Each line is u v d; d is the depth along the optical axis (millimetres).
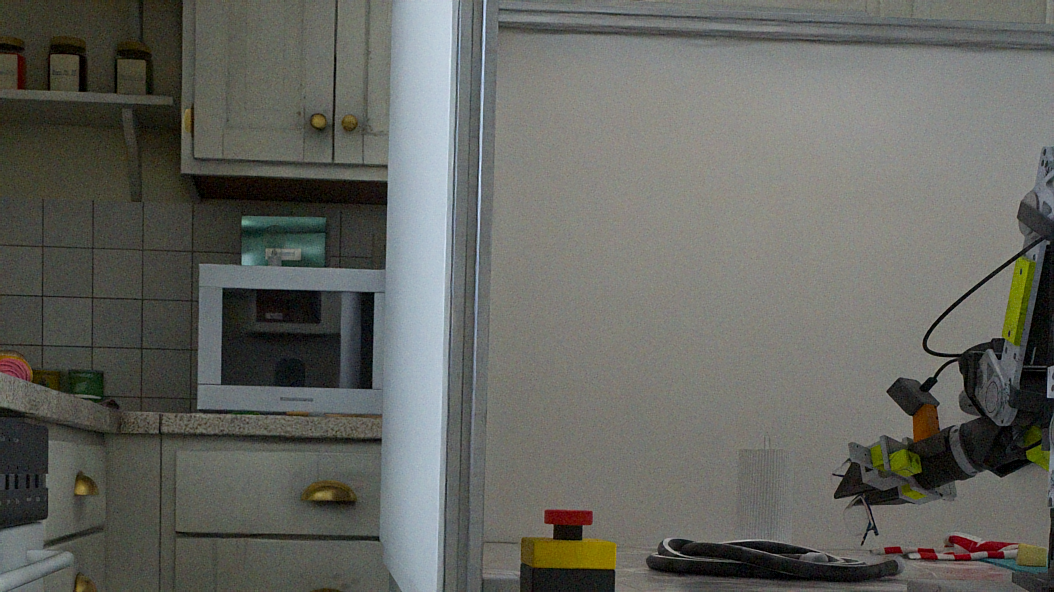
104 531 2227
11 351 1880
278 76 2585
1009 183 2093
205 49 2570
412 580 1290
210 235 2914
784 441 2107
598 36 2046
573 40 2044
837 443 2111
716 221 2076
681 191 2070
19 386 1482
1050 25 2047
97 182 2898
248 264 2625
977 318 2106
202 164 2606
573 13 2019
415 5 1431
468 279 1012
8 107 2747
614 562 1073
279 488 2355
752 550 1436
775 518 1774
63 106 2730
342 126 2569
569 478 2095
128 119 2740
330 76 2589
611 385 2087
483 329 1008
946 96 2078
